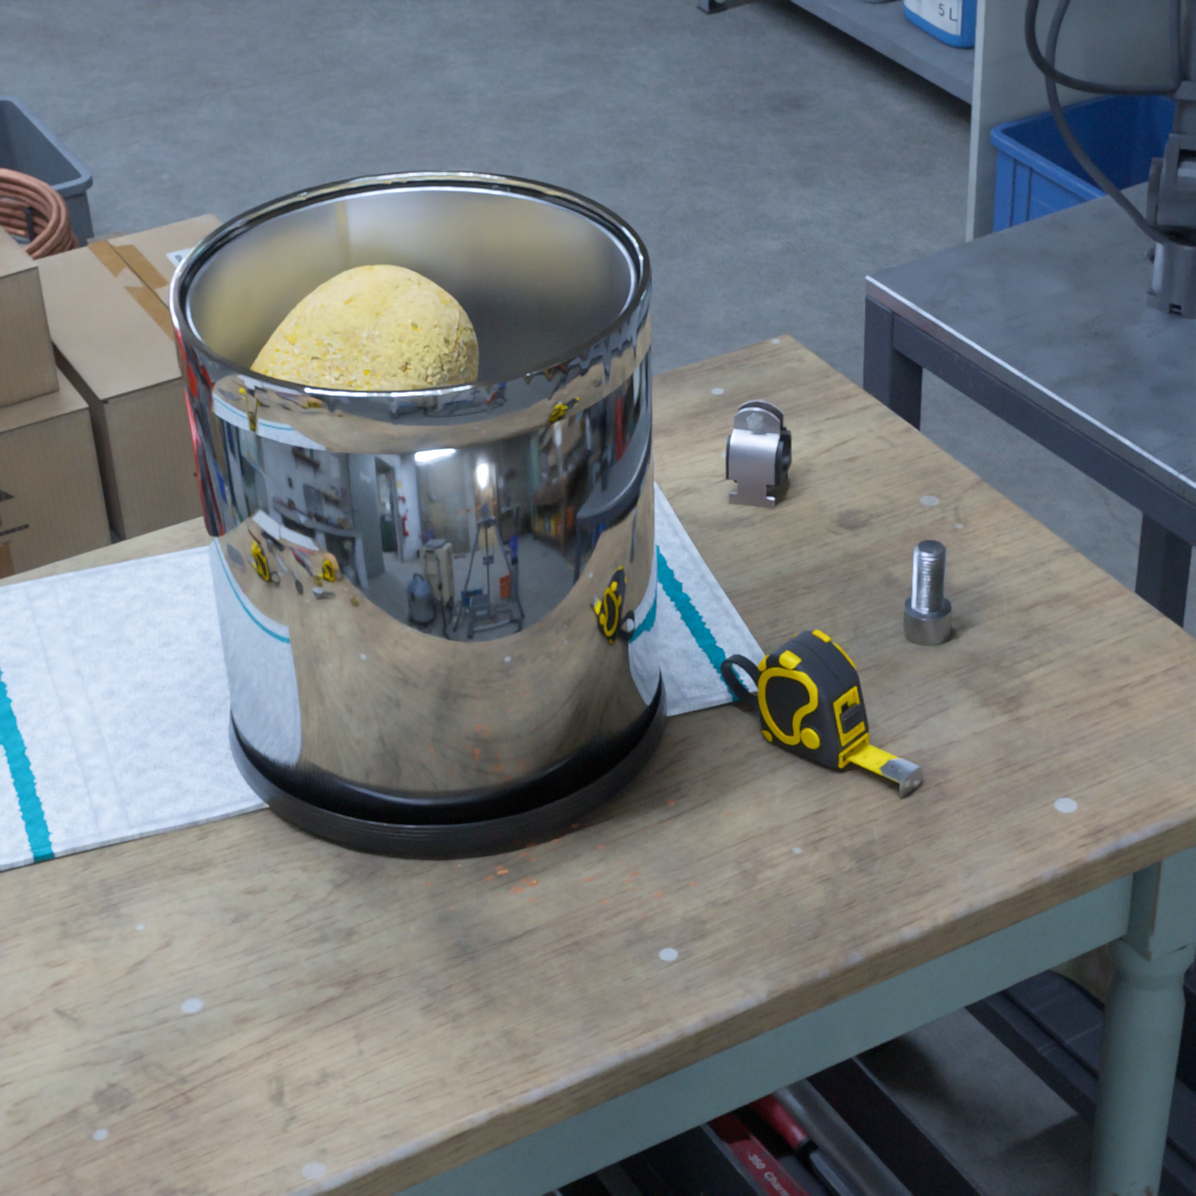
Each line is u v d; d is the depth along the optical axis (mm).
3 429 2794
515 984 1381
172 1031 1361
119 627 1660
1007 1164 2323
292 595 1390
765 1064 1497
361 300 1443
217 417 1360
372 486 1329
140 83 4413
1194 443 1772
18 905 1449
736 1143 2085
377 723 1419
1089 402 1822
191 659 1628
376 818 1460
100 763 1544
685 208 3942
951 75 3976
